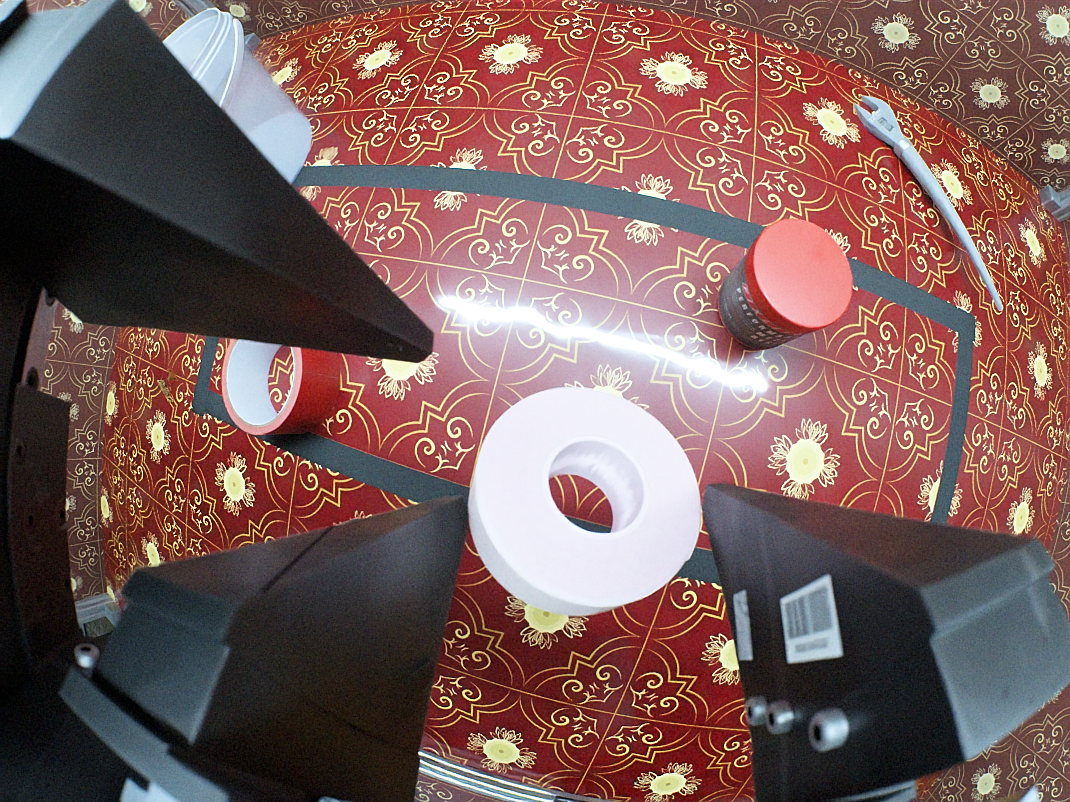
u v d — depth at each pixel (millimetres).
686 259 332
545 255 348
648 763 308
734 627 84
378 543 71
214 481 390
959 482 279
